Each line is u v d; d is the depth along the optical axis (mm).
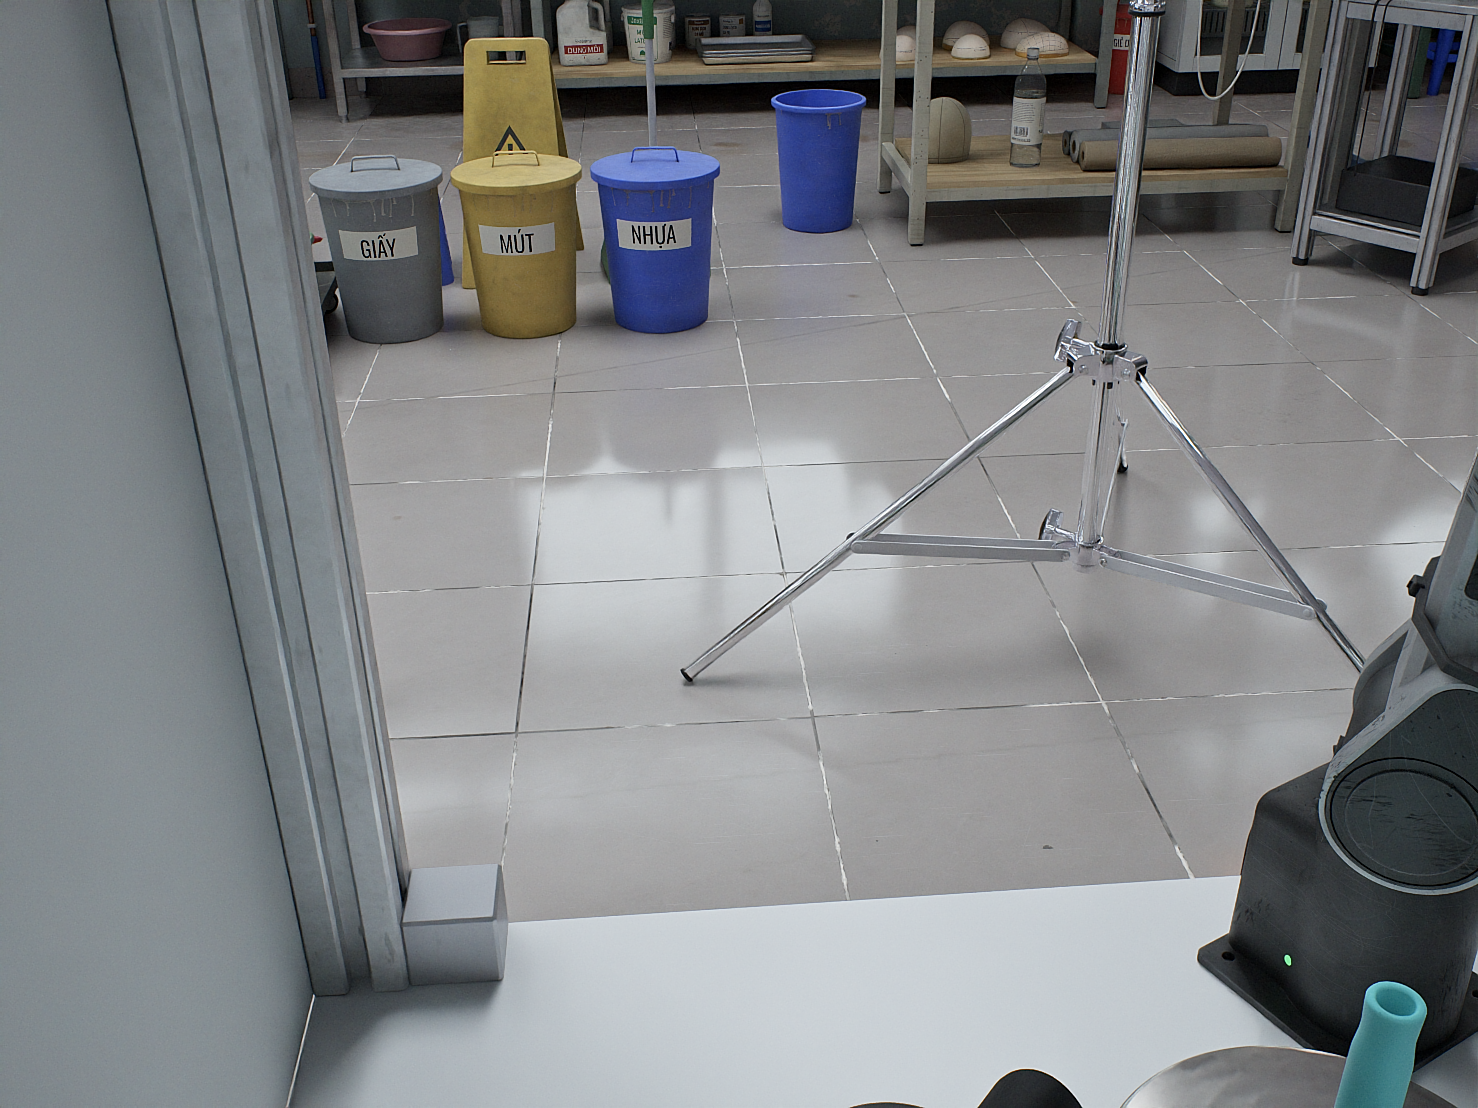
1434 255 3619
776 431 2995
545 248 3398
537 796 1951
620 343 3462
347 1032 601
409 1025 603
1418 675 513
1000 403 3106
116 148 432
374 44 6010
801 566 2494
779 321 3580
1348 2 3575
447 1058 588
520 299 3445
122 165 437
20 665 350
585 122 5583
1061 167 4150
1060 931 645
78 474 391
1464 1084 568
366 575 2490
